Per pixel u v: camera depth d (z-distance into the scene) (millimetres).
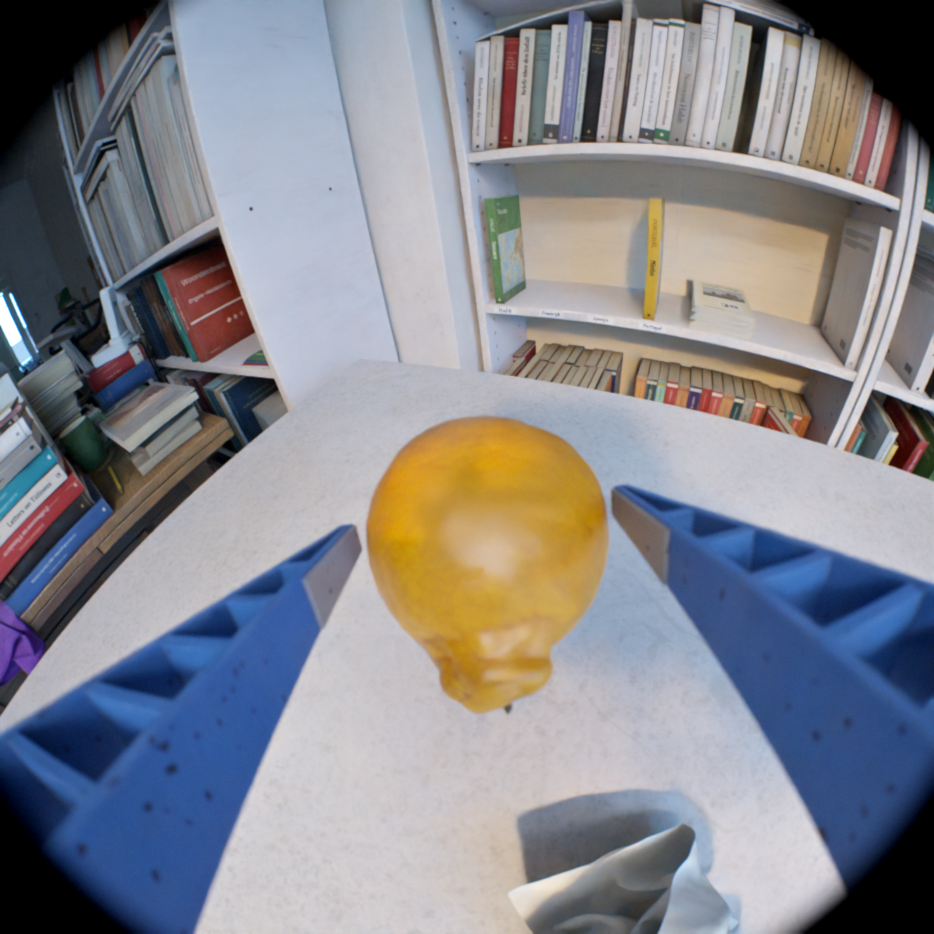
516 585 76
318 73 373
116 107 284
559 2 339
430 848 142
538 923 101
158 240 482
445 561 78
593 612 239
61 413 530
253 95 316
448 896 120
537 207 696
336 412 481
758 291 574
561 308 643
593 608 241
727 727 163
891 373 396
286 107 366
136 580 302
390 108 442
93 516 403
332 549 86
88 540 395
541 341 921
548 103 406
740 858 103
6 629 260
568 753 175
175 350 770
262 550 318
